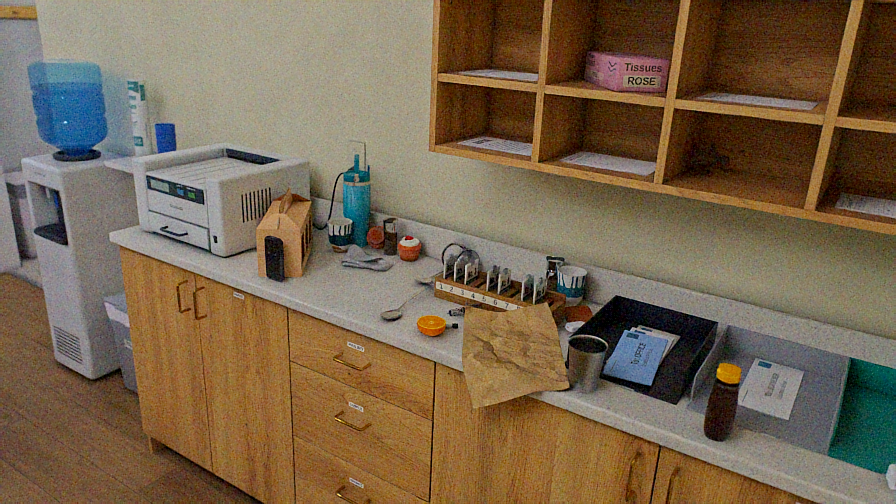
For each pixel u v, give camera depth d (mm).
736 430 1337
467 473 1682
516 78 1643
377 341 1734
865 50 1422
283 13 2300
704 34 1479
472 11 1769
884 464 1248
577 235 1911
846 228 1535
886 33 1394
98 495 2375
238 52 2470
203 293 2103
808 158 1533
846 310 1580
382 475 1862
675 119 1435
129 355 2906
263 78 2434
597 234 1877
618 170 1562
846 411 1411
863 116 1262
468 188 2072
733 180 1522
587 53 1651
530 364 1548
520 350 1608
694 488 1348
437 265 2107
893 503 1154
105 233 2930
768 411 1392
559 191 1906
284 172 2207
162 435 2483
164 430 2465
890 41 1394
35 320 3591
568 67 1636
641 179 1495
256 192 2126
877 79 1423
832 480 1205
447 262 1852
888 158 1449
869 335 1534
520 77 1661
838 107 1244
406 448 1780
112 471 2496
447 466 1714
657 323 1737
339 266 2066
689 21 1361
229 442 2245
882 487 1192
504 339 1658
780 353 1587
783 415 1380
